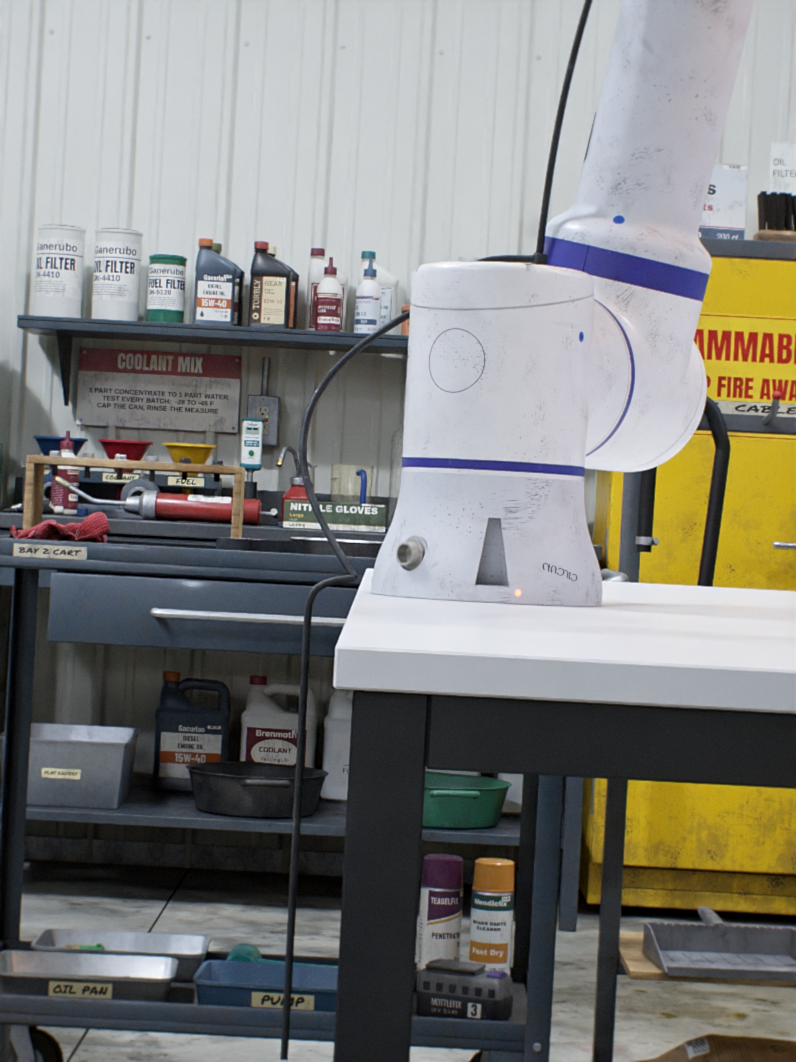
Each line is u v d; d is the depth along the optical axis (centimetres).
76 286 642.3
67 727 636.0
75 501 613.5
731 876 613.5
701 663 130.9
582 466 217.1
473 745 130.4
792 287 608.8
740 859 609.6
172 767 639.5
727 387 609.0
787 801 609.5
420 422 215.0
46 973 366.2
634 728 130.4
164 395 658.5
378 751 130.4
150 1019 361.1
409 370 217.6
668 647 146.9
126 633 360.2
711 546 401.9
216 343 652.8
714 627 182.2
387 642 135.2
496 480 211.6
